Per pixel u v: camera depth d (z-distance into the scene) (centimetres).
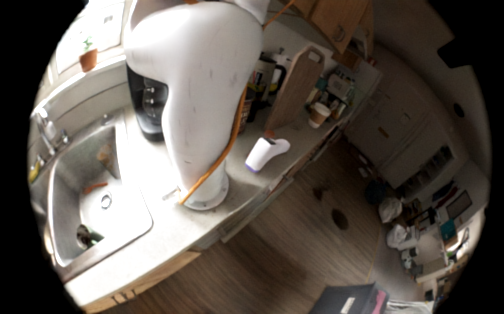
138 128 32.0
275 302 70.6
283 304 70.0
